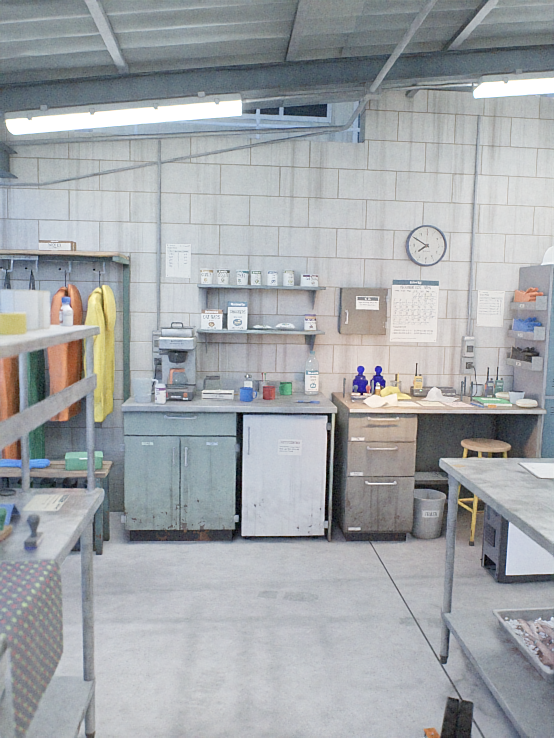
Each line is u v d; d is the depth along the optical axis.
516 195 4.449
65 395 1.628
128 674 2.522
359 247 4.403
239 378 4.438
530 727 1.897
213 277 4.348
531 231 4.485
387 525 3.959
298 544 3.946
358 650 2.740
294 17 2.964
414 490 4.244
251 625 2.936
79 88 3.391
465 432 4.588
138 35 3.066
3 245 4.217
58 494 2.008
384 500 3.940
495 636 2.432
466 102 4.351
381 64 3.500
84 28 2.892
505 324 4.544
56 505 1.897
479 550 3.902
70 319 1.928
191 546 3.874
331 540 4.025
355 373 4.498
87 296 4.296
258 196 4.312
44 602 1.370
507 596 3.281
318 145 4.306
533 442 4.035
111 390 4.253
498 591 3.338
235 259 4.346
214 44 3.275
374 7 2.979
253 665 2.609
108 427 4.404
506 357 4.572
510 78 3.493
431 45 3.557
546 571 3.445
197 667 2.585
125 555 3.712
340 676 2.543
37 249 4.237
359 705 2.358
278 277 4.382
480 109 4.364
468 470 2.416
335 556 3.769
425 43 3.540
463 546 3.964
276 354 4.440
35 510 1.851
